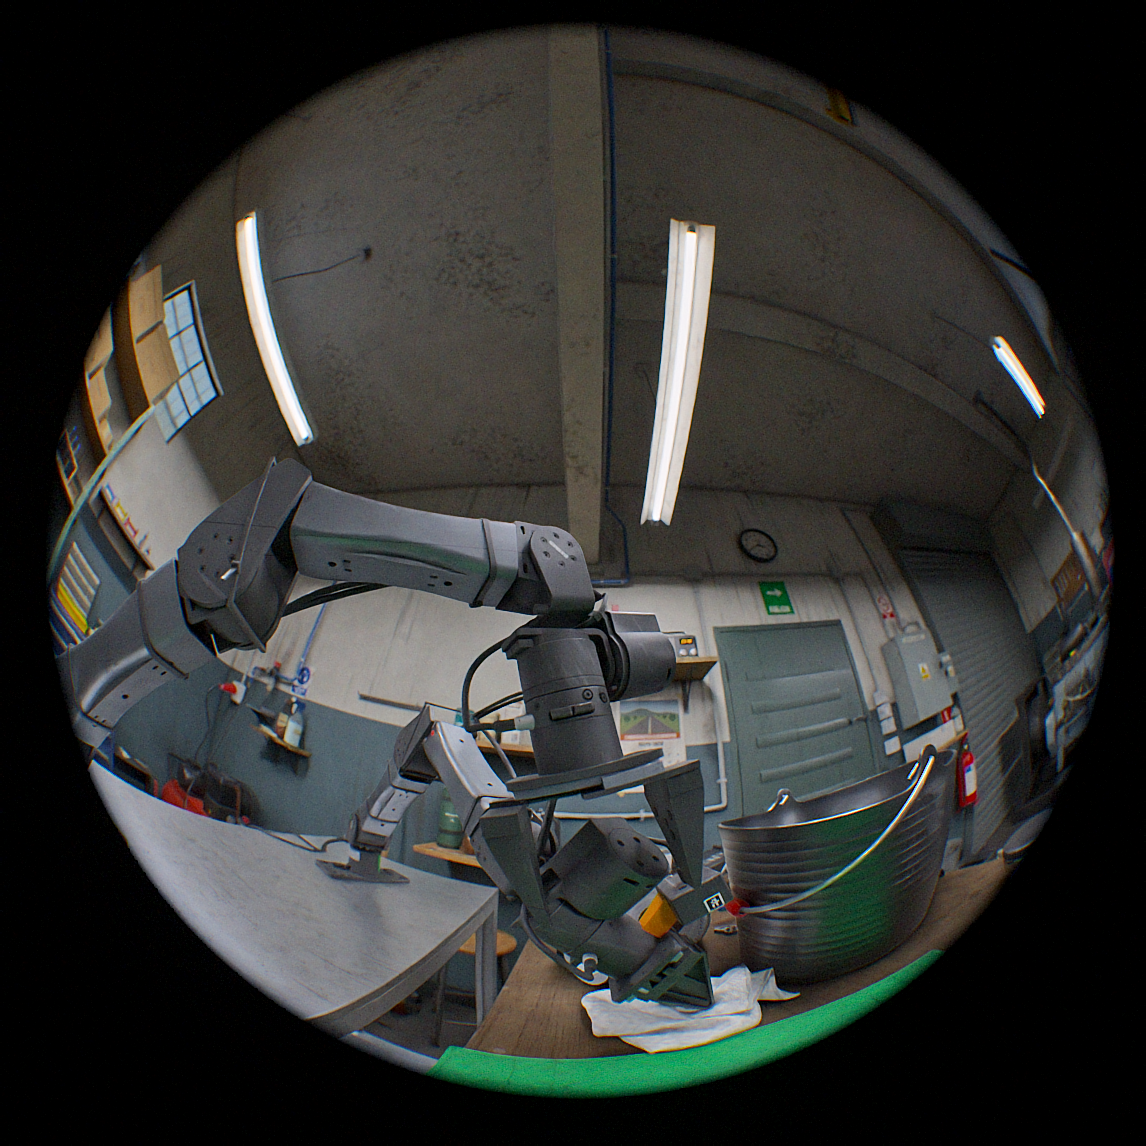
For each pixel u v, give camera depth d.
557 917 0.151
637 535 2.077
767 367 1.621
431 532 0.222
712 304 1.232
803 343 1.285
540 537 0.268
